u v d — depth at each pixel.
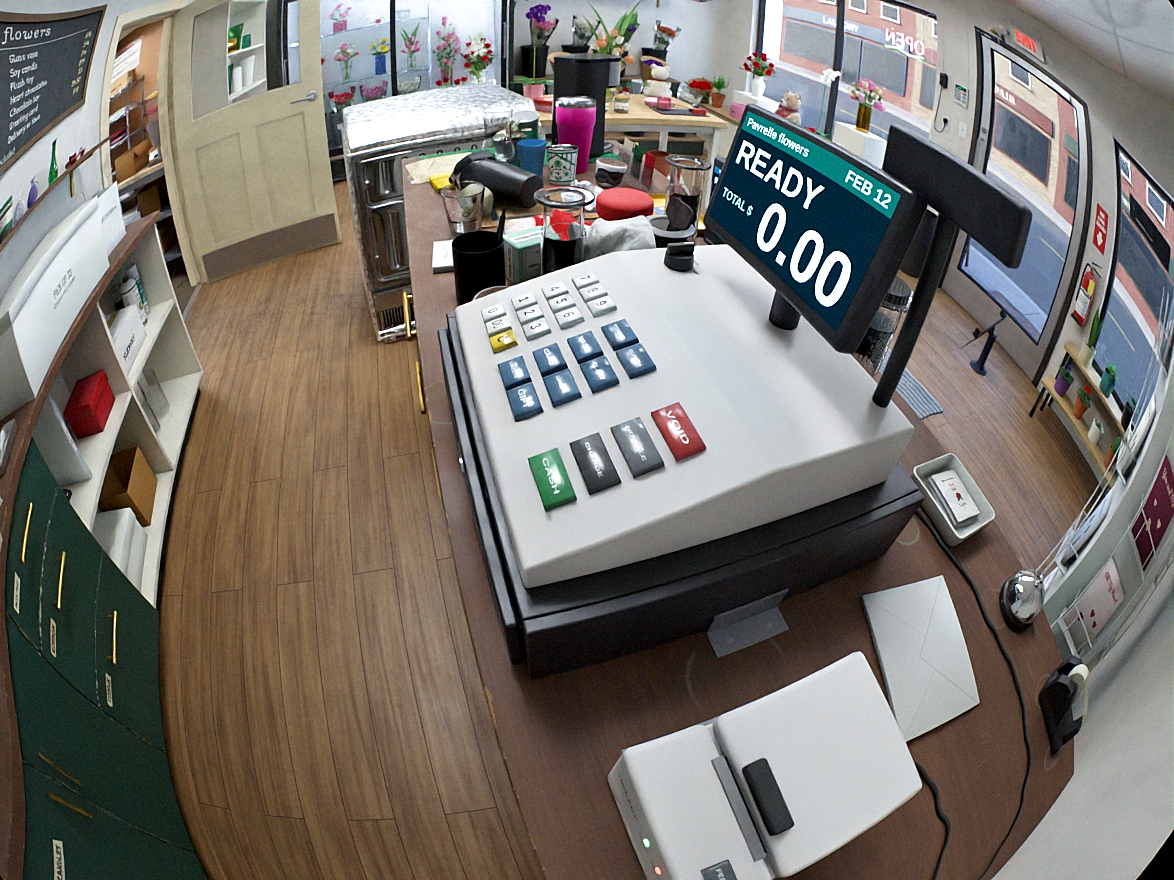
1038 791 0.203
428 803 1.028
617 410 0.451
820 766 0.268
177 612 1.305
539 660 0.406
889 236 0.332
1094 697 0.363
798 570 0.445
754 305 0.542
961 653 0.417
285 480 1.739
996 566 0.499
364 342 2.313
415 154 1.798
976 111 2.078
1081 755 0.191
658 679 0.440
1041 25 0.696
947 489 0.572
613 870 0.306
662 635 0.444
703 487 0.386
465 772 1.104
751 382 0.452
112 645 0.849
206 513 1.603
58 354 0.821
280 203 2.704
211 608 1.344
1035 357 2.278
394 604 1.441
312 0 1.904
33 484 0.648
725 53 4.598
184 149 2.132
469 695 1.262
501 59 3.645
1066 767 0.192
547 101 2.500
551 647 0.393
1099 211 1.283
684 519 0.386
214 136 2.196
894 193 0.320
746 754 0.282
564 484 0.406
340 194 3.719
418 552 1.573
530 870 0.909
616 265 0.592
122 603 0.990
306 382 2.115
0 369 0.568
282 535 1.575
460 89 2.120
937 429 2.015
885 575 0.509
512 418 0.470
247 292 2.674
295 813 0.928
